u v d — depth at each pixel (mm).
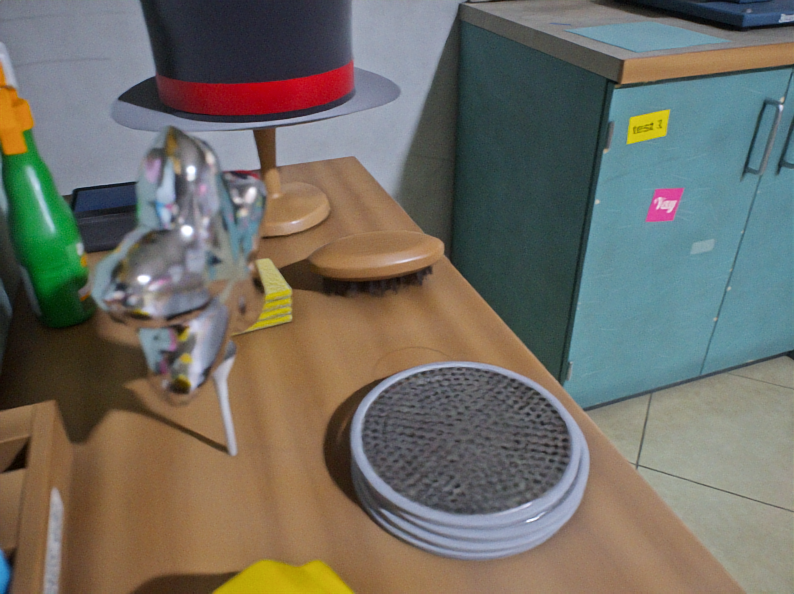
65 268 537
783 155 1377
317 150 1687
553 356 1516
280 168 868
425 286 616
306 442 447
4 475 365
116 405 480
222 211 338
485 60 1555
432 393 460
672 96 1202
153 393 491
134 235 314
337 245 592
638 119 1201
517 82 1439
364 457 409
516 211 1552
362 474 400
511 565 366
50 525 350
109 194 766
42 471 366
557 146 1341
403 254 583
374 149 1741
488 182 1659
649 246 1375
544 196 1423
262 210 386
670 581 357
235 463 432
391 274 584
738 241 1463
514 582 358
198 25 561
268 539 382
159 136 323
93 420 467
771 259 1535
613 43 1213
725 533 1378
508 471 406
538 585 356
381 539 381
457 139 1783
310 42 593
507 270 1652
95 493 411
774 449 1578
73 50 1391
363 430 436
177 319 320
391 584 357
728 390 1759
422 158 1803
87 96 1443
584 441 426
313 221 715
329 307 587
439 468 402
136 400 485
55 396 489
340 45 625
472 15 1574
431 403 459
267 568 297
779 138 1349
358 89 695
